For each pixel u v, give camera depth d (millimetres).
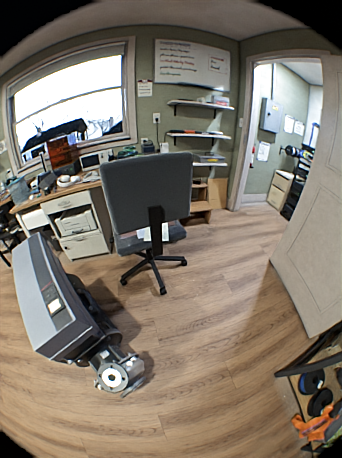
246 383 662
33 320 353
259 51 504
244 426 418
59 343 367
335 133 428
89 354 586
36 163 1108
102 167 490
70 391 552
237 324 988
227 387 662
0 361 451
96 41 389
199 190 1896
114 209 618
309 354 597
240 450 257
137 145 1405
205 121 1370
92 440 289
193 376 737
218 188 1975
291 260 1106
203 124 1393
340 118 326
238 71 921
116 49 547
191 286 1240
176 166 603
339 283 603
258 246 1580
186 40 596
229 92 1126
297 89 1005
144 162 541
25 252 562
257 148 1711
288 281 1141
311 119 1299
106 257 1454
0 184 991
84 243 1278
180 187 679
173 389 673
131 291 1196
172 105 1182
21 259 528
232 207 2047
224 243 1611
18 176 1070
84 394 566
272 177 2104
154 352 857
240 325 981
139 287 1226
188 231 1749
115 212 629
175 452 306
